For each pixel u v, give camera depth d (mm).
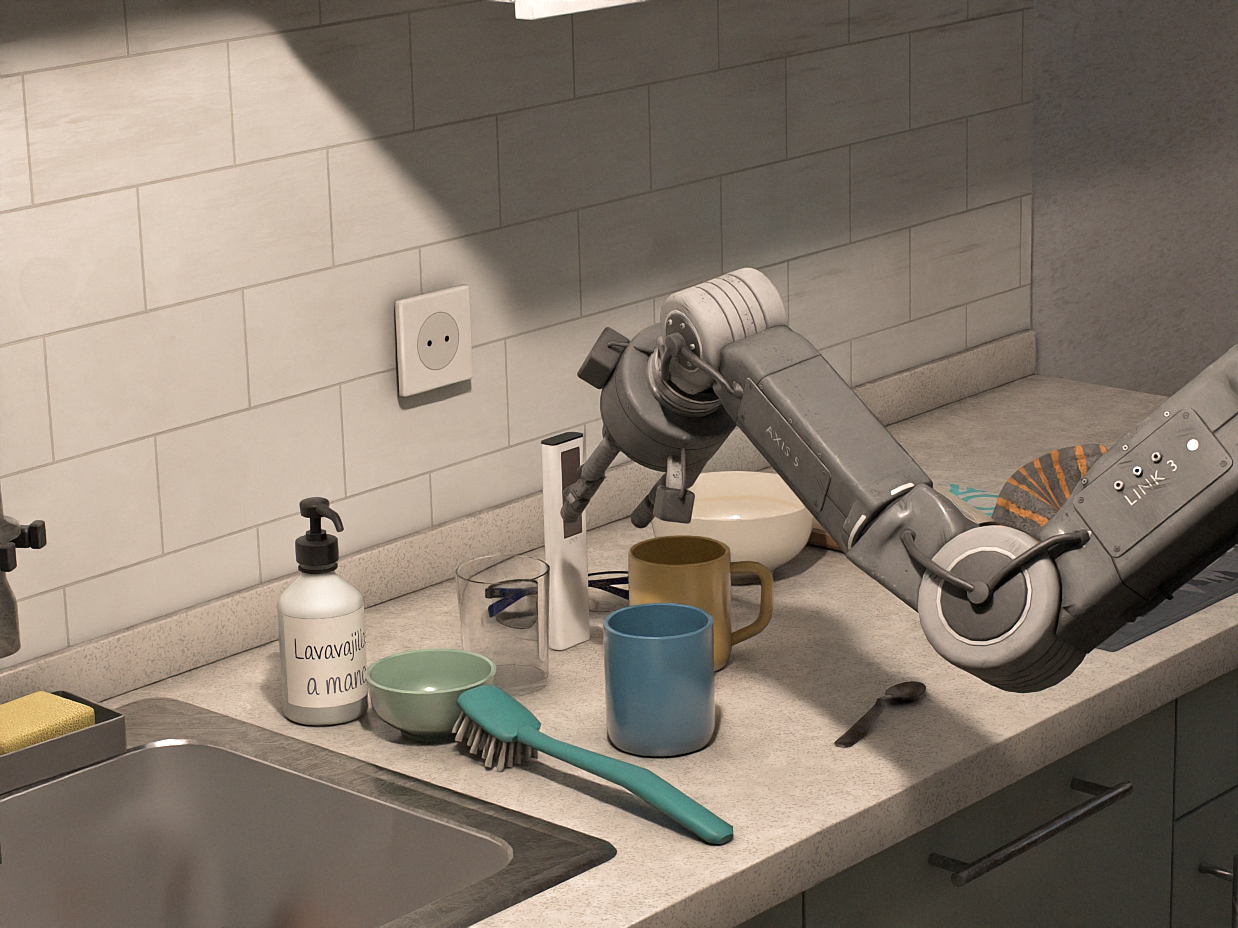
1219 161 3560
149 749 2289
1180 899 2584
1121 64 3367
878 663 2425
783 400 2070
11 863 2206
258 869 2278
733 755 2240
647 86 2764
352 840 2200
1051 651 1957
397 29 2517
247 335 2448
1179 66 3459
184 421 2413
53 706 2261
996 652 1944
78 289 2311
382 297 2555
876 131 3035
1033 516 2709
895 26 3030
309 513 2294
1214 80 3521
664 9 2764
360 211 2520
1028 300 3291
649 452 2230
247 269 2436
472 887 2015
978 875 2256
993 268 3230
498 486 2702
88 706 2261
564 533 2451
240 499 2472
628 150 2759
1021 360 3285
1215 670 2482
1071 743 2331
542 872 2036
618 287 2780
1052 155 3294
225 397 2441
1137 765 2492
